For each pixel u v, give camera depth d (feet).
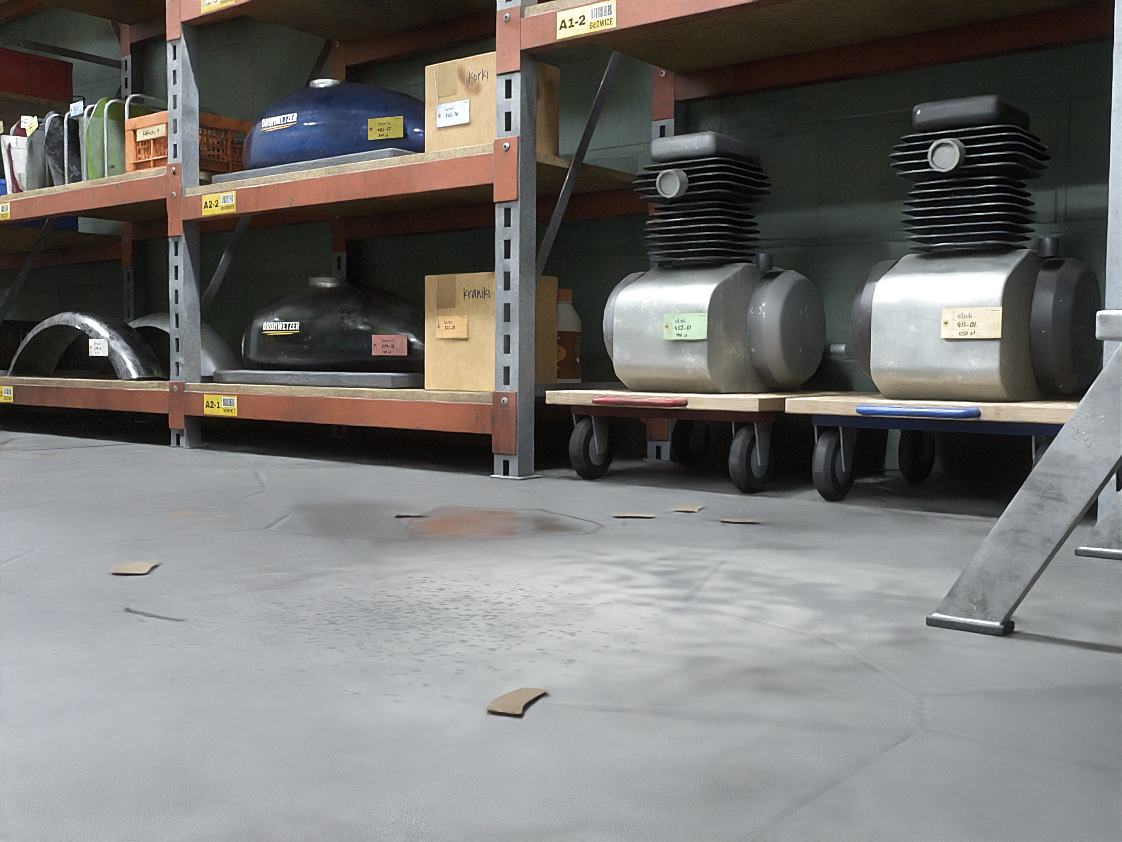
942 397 4.969
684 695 2.171
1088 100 5.747
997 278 4.718
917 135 5.017
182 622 2.729
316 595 3.055
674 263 5.943
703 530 4.288
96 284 11.563
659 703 2.119
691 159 5.796
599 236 7.659
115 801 1.626
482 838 1.514
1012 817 1.596
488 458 7.314
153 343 9.913
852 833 1.539
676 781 1.726
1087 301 5.020
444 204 8.095
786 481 6.065
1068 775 1.760
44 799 1.630
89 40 11.459
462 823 1.563
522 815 1.592
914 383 4.943
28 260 10.158
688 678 2.288
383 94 7.213
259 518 4.503
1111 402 2.505
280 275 9.749
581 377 7.797
